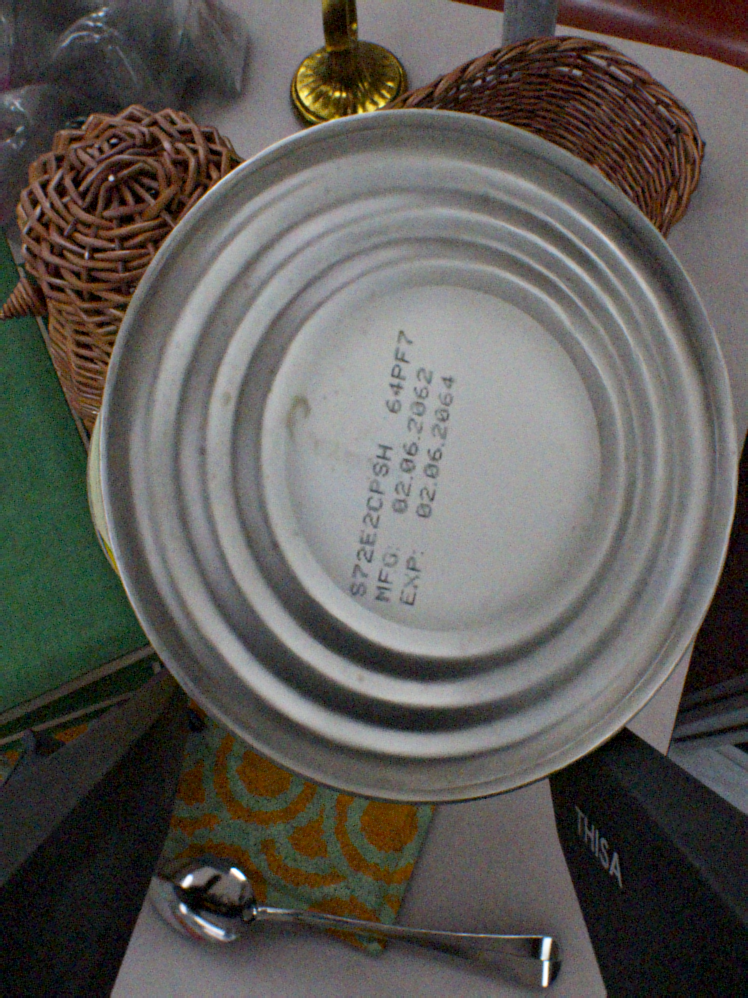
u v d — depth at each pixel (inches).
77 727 15.37
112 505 3.25
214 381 3.36
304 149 3.51
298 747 3.50
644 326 4.10
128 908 3.98
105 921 3.74
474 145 3.78
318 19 20.90
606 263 4.02
